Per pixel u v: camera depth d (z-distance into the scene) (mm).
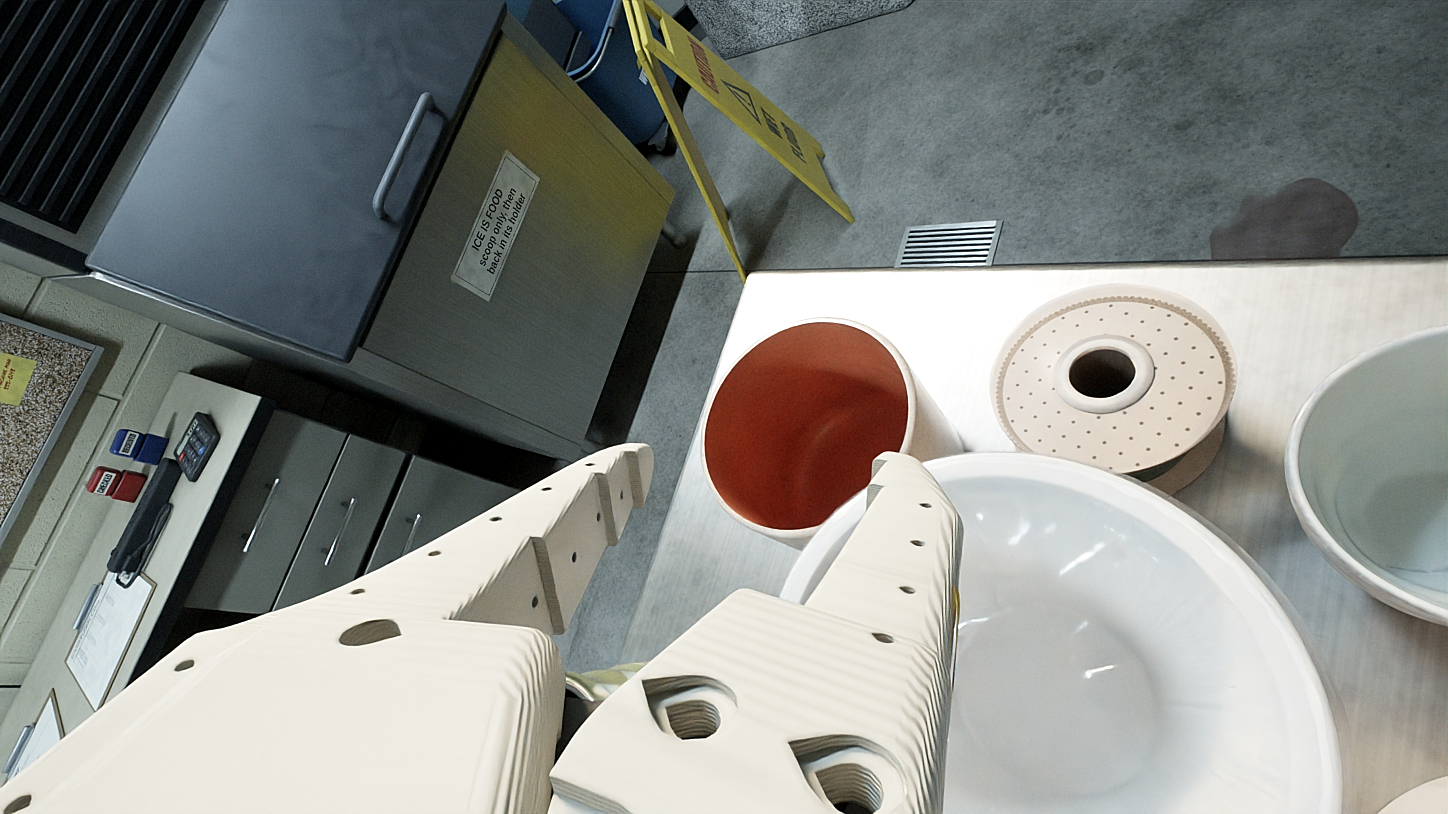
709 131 1880
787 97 1735
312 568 1273
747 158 1745
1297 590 188
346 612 51
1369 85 985
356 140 1071
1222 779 131
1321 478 168
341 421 1825
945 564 72
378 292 1073
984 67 1402
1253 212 1016
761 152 1721
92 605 1262
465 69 1137
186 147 990
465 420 1321
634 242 1545
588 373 1493
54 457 1377
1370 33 1008
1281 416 204
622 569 1508
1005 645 223
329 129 1058
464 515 1524
